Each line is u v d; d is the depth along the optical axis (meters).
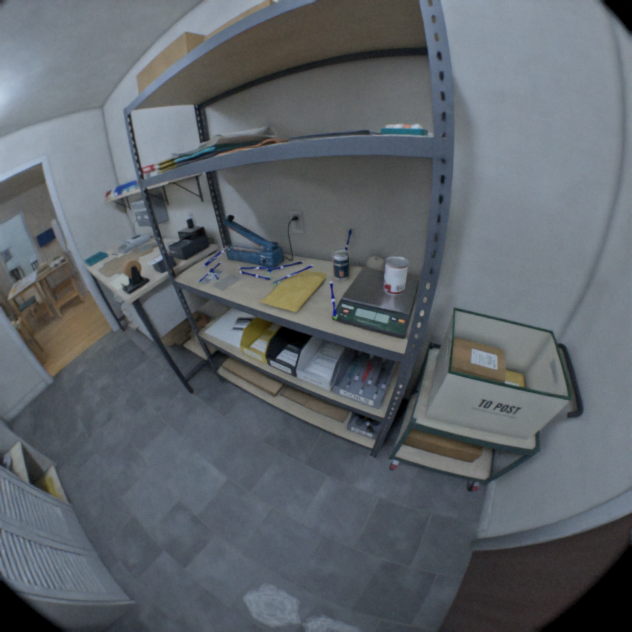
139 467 1.043
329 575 0.573
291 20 0.349
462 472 0.782
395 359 0.645
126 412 1.396
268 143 0.549
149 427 1.308
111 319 2.206
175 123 1.160
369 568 0.577
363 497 0.907
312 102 0.769
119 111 1.370
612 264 0.356
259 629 0.315
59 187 1.411
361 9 0.295
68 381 1.609
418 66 0.513
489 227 0.684
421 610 0.314
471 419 0.634
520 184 0.544
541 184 0.495
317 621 0.359
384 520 0.779
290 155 0.488
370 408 0.882
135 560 0.527
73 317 2.629
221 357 1.872
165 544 0.660
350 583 0.523
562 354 0.606
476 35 0.340
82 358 1.899
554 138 0.387
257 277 1.070
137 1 0.402
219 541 0.727
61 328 2.408
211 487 0.993
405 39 0.423
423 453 0.926
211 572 0.570
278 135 0.922
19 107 0.588
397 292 0.759
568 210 0.465
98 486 0.859
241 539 0.747
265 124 0.918
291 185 1.035
